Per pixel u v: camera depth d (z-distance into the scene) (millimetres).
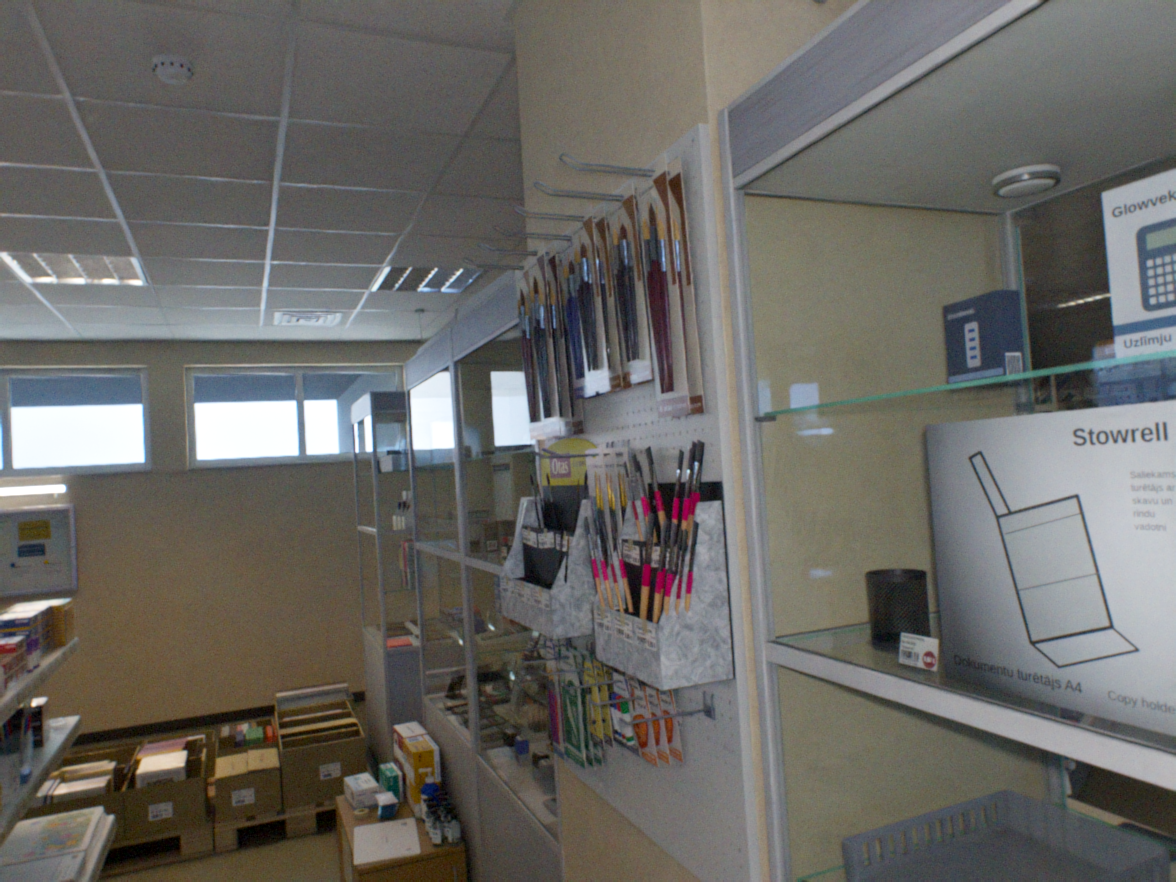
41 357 6100
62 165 2955
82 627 6096
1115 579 794
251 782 4159
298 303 5383
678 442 1409
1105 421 797
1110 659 802
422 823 3234
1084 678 827
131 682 6192
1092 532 813
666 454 1451
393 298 5401
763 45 1361
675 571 1264
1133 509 776
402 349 7095
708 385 1312
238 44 2230
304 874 3797
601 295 1574
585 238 1578
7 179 3051
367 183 3315
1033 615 877
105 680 6130
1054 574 853
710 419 1311
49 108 2524
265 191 3335
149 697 6231
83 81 2375
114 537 6207
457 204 3635
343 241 4080
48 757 2726
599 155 1705
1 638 2578
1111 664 801
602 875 1853
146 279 4552
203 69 2349
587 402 1769
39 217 3469
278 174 3158
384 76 2454
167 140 2803
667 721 1441
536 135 2046
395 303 5555
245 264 4383
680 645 1241
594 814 1882
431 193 3470
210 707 6381
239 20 2117
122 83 2400
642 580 1302
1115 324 917
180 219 3608
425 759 3299
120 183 3156
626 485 1571
